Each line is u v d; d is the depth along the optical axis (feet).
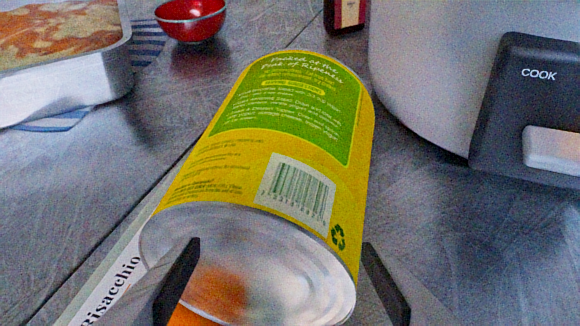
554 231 0.896
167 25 1.658
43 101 1.321
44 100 1.320
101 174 1.136
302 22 1.920
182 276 0.259
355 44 1.700
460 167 1.077
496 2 0.757
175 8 1.855
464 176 1.049
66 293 0.841
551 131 0.761
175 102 1.415
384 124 1.246
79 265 0.903
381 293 0.262
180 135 1.260
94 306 0.559
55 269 0.890
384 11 1.046
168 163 1.157
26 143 1.275
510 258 0.849
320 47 1.695
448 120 0.972
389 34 1.045
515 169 0.868
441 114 0.980
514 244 0.876
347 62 1.577
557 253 0.851
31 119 1.350
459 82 0.899
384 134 1.207
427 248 0.882
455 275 0.826
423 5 0.888
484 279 0.814
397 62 1.045
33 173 1.156
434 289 0.804
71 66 1.277
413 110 1.053
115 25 1.643
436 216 0.950
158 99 1.438
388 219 0.952
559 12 0.703
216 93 1.447
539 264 0.833
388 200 0.999
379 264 0.281
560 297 0.773
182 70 1.603
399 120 1.143
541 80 0.729
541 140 0.742
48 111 1.352
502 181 1.027
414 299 0.222
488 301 0.777
